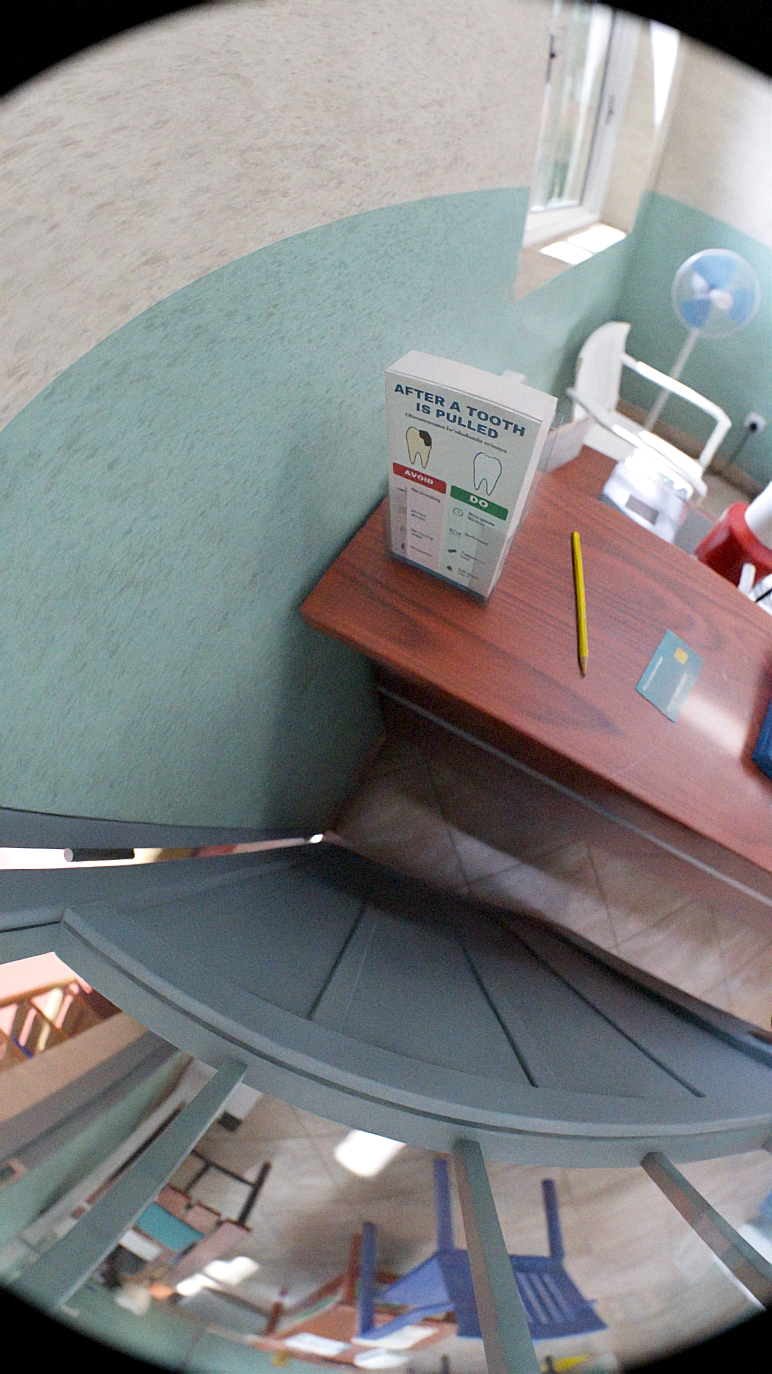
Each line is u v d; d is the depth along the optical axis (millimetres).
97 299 96
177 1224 459
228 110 52
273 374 219
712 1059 276
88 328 103
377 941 497
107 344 117
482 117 129
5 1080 385
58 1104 424
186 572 259
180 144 57
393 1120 156
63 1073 536
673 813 342
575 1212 753
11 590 143
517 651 390
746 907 868
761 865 320
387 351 303
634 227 777
